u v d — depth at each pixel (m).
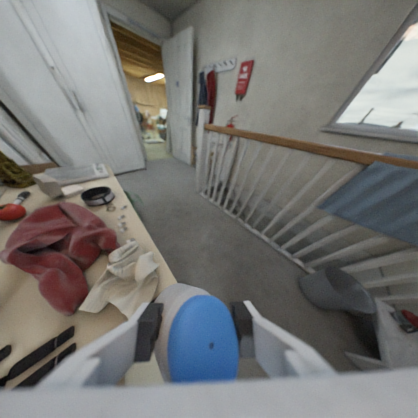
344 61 0.860
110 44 1.503
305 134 1.195
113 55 1.569
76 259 0.247
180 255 0.983
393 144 0.855
